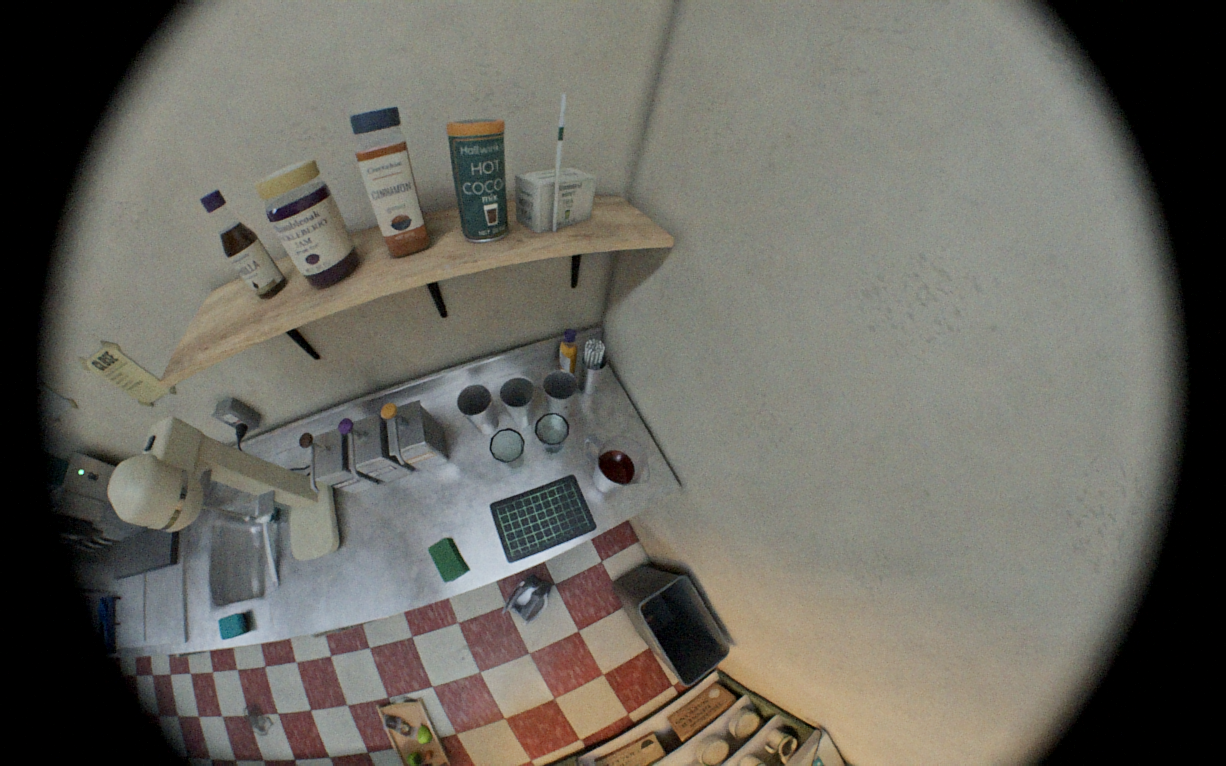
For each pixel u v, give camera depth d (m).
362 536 0.504
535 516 0.662
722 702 0.731
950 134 0.092
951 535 0.169
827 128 0.194
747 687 0.726
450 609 1.013
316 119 0.169
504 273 0.614
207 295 0.191
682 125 0.371
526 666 0.927
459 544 0.575
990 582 0.109
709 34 0.230
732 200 0.363
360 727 0.441
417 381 0.700
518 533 0.627
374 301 0.469
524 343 0.865
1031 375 0.090
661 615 1.196
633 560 1.374
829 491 0.350
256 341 0.194
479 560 0.565
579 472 0.762
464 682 0.796
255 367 0.351
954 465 0.173
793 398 0.385
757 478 0.503
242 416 0.357
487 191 0.295
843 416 0.311
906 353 0.215
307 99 0.139
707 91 0.296
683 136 0.382
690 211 0.449
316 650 0.600
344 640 0.707
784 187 0.281
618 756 0.594
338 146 0.220
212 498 0.334
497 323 0.735
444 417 0.766
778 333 0.379
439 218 0.390
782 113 0.228
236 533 0.377
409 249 0.306
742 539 0.591
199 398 0.259
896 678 0.195
